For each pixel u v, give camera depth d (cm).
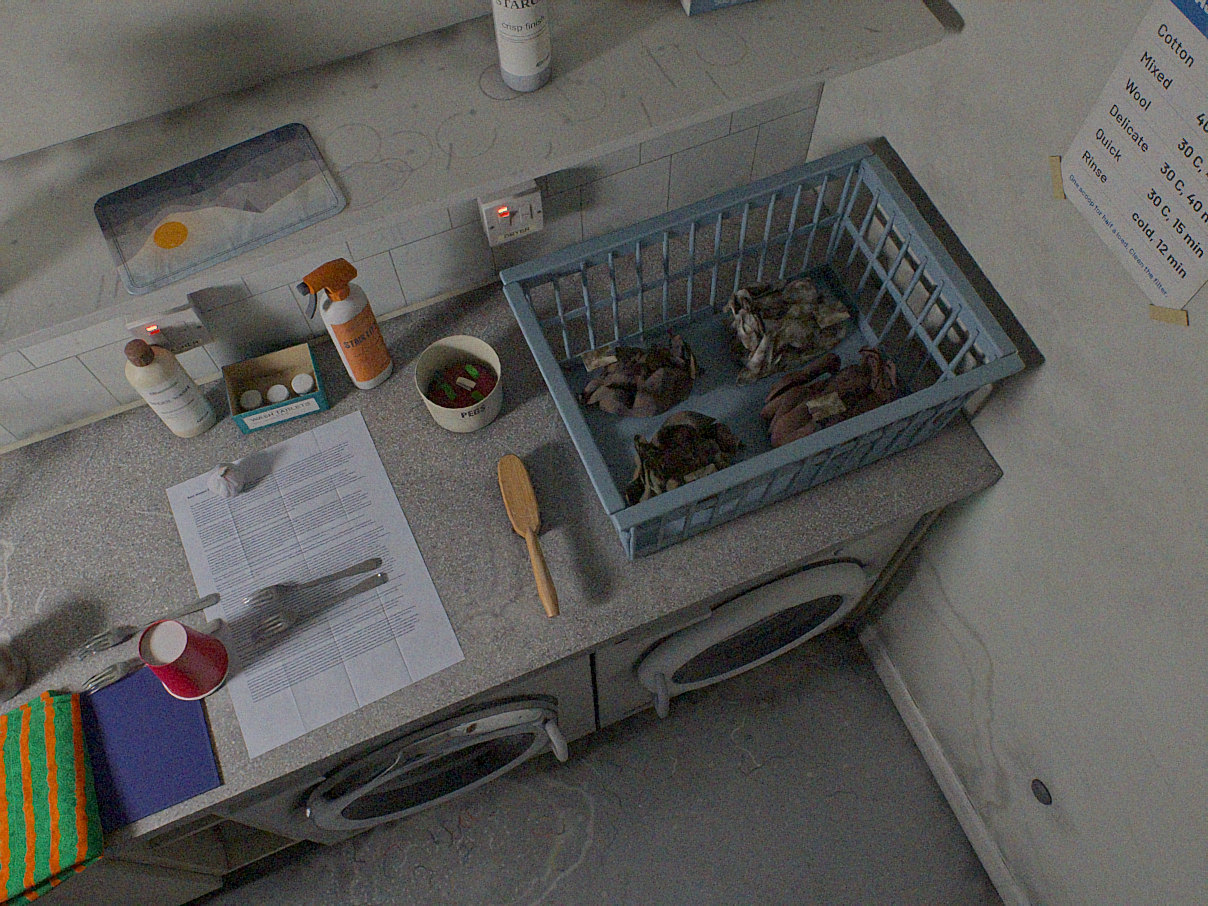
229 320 145.0
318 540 142.1
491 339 156.6
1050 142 111.5
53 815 122.8
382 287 152.4
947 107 126.7
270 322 148.9
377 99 113.0
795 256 162.7
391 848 209.1
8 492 146.2
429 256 150.6
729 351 153.5
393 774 154.2
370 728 130.6
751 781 214.0
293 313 149.3
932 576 180.6
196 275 102.7
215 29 106.8
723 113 113.3
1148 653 128.6
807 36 116.4
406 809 184.5
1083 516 130.9
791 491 142.3
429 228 145.3
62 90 105.8
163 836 161.9
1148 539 120.3
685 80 113.7
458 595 138.3
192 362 149.6
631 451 147.1
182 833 162.1
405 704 131.9
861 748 216.7
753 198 137.9
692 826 210.2
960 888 204.4
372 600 138.1
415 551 141.2
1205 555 112.1
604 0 119.5
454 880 206.3
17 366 136.0
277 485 146.0
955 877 205.3
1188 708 125.0
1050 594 145.4
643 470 137.6
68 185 108.1
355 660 134.5
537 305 159.2
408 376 153.8
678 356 144.9
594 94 112.9
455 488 145.4
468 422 145.9
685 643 166.0
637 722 219.8
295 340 154.8
